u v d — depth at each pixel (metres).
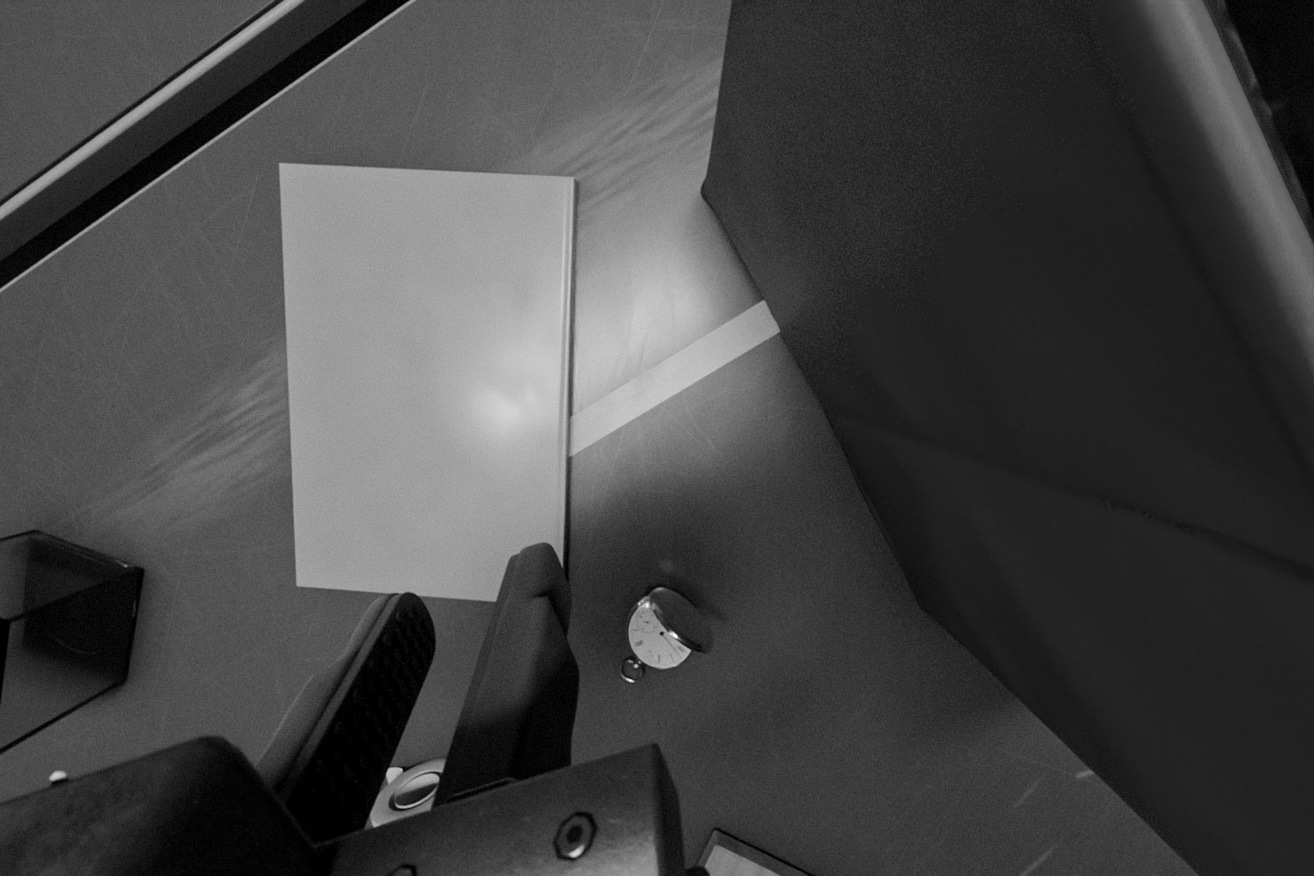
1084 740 0.197
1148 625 0.119
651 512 0.348
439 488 0.342
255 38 0.327
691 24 0.309
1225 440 0.074
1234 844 0.130
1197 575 0.097
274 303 0.342
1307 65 0.267
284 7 0.321
